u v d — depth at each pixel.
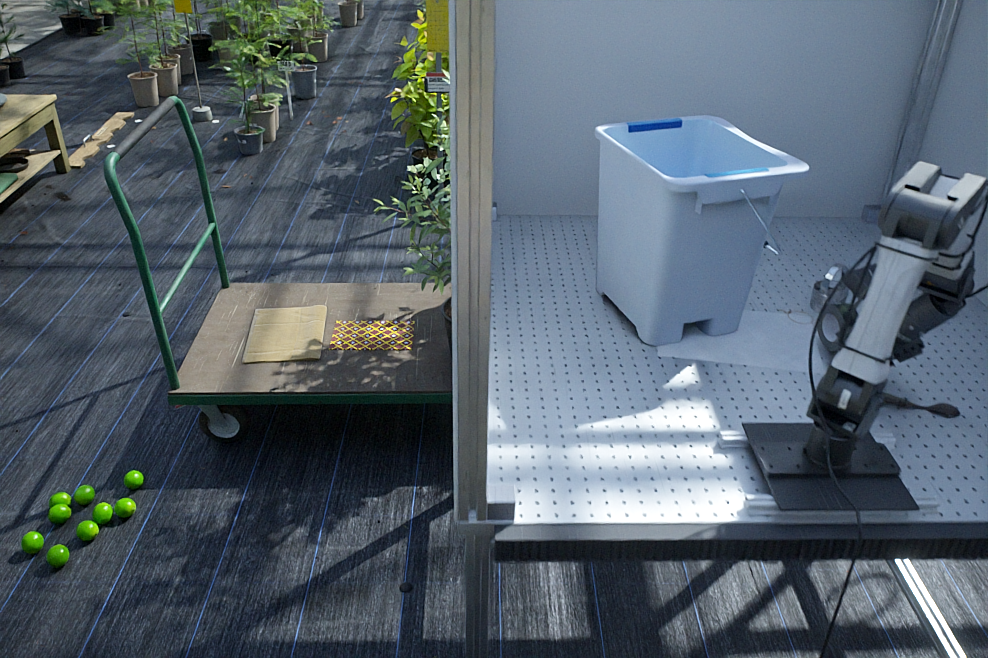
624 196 1.539
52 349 3.120
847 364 1.173
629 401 1.417
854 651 2.035
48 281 3.574
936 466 1.286
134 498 2.448
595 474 1.256
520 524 1.168
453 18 0.818
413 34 7.840
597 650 2.025
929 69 1.879
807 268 1.858
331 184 4.582
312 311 2.896
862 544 1.167
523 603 2.143
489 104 0.863
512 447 1.307
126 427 2.731
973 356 1.558
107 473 2.539
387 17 8.494
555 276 1.803
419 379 2.577
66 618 2.078
